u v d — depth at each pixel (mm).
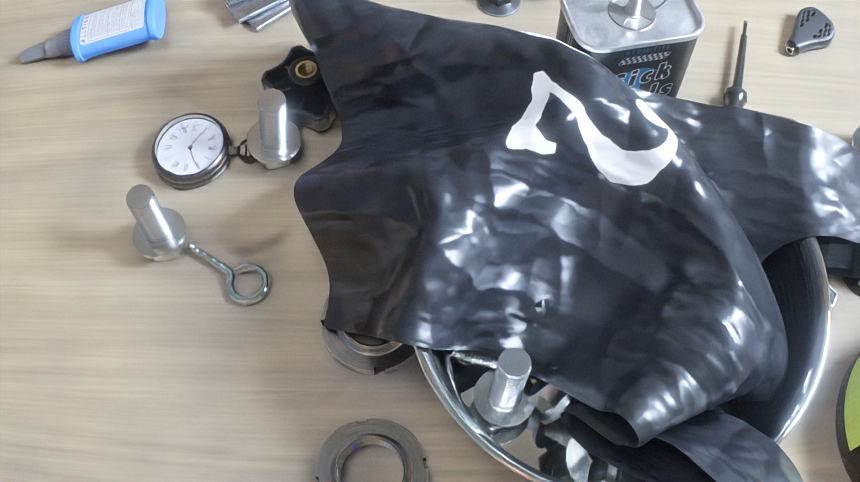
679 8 448
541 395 427
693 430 393
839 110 545
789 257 443
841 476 438
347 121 494
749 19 580
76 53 554
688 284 399
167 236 491
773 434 385
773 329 400
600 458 397
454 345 423
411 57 456
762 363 393
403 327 403
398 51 455
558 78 429
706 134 455
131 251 507
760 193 444
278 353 478
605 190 429
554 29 574
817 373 394
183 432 459
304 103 533
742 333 381
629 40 438
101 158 536
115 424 461
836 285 489
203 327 486
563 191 428
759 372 394
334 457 445
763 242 443
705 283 393
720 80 555
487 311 436
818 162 430
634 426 359
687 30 442
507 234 422
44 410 464
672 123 458
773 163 441
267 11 579
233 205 519
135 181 528
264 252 505
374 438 444
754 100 548
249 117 547
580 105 414
